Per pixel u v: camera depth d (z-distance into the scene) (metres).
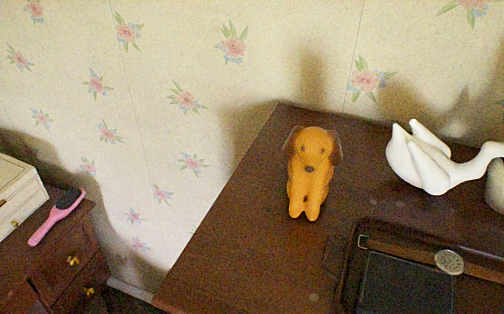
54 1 0.937
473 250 0.546
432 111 0.735
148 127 1.083
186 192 1.200
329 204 0.623
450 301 0.476
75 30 0.968
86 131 1.208
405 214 0.607
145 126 1.086
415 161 0.586
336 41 0.725
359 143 0.733
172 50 0.888
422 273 0.505
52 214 1.203
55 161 1.391
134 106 1.053
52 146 1.338
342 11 0.689
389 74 0.724
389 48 0.696
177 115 1.009
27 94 1.212
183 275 0.532
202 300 0.505
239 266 0.541
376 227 0.581
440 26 0.640
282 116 0.797
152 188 1.258
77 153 1.304
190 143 1.055
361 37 0.703
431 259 0.534
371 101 0.771
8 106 1.297
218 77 0.882
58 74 1.096
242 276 0.530
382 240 0.565
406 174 0.612
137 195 1.318
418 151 0.577
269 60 0.804
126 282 1.793
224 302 0.503
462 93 0.692
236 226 0.591
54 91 1.150
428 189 0.600
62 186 1.483
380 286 0.492
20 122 1.327
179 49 0.878
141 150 1.159
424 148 0.602
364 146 0.726
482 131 0.719
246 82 0.860
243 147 0.985
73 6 0.923
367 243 0.557
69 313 1.334
